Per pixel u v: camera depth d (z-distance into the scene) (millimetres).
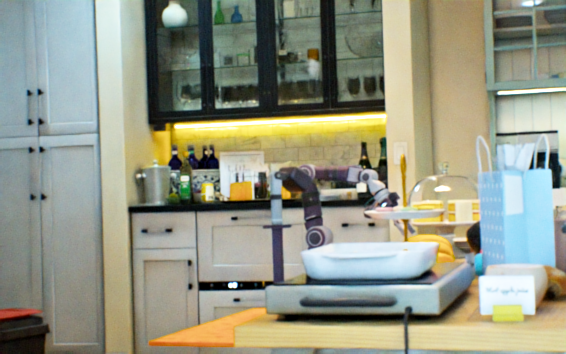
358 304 1671
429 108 5719
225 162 5909
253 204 5403
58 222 5743
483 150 5707
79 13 5719
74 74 5725
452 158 5753
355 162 5896
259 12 5724
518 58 5632
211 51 5805
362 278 1781
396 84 5176
